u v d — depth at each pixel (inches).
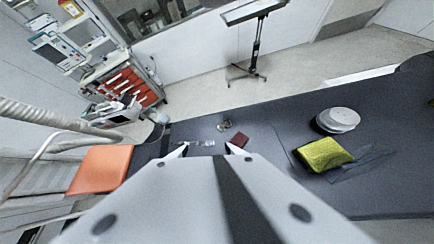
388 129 11.36
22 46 48.70
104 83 50.53
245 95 63.04
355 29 64.33
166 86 93.65
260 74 63.62
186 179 2.01
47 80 54.68
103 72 47.09
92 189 15.82
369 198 9.28
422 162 9.38
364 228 19.24
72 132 18.60
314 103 15.41
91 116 15.21
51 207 48.09
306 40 68.38
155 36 59.76
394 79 13.82
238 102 61.81
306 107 15.44
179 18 54.87
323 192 10.38
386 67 17.06
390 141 10.81
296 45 70.78
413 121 11.04
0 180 18.51
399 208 8.51
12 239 38.01
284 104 16.75
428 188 8.54
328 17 58.00
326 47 64.54
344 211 9.36
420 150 9.81
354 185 9.97
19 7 34.55
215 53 71.82
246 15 35.62
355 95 14.25
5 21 45.34
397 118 11.60
